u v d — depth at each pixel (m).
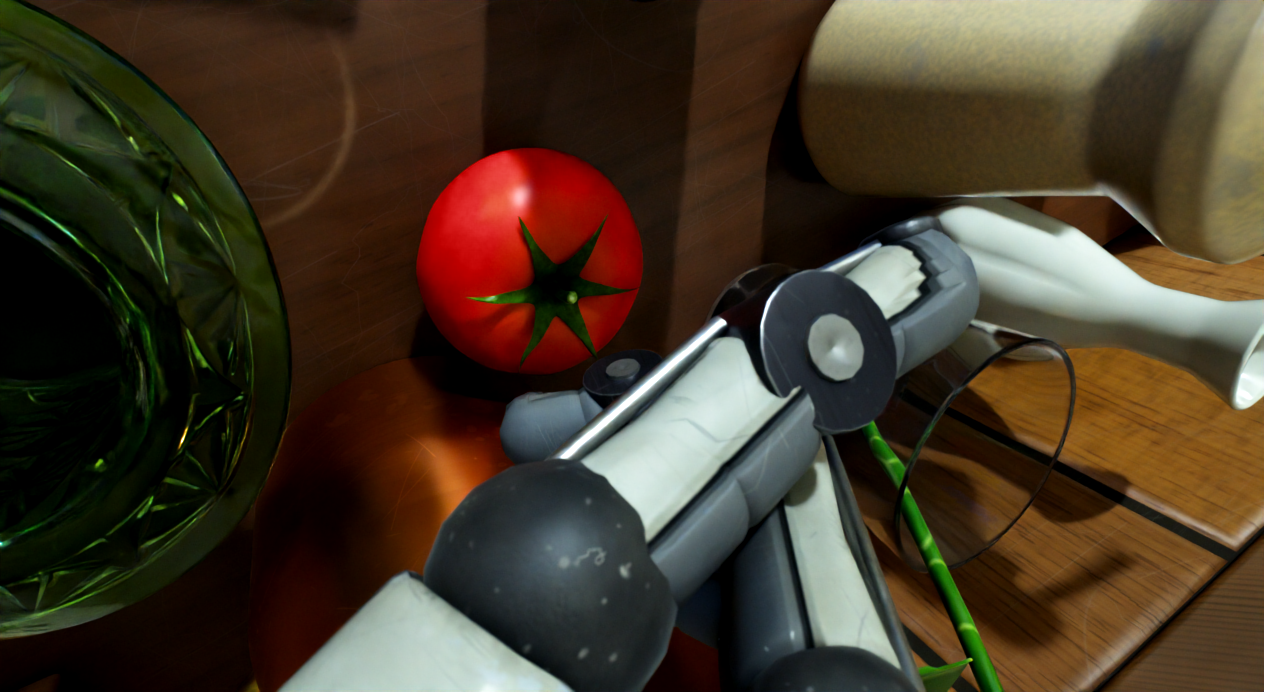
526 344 0.153
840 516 0.065
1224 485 0.219
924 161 0.180
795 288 0.053
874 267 0.062
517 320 0.148
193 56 0.138
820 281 0.054
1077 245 0.213
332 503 0.132
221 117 0.144
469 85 0.166
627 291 0.156
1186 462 0.231
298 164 0.154
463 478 0.133
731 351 0.053
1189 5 0.122
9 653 0.162
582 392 0.087
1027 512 0.230
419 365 0.177
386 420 0.151
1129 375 0.273
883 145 0.186
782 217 0.232
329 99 0.152
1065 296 0.208
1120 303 0.200
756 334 0.051
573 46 0.175
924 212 0.257
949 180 0.181
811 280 0.054
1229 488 0.218
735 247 0.226
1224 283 0.306
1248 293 0.296
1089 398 0.268
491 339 0.149
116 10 0.129
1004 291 0.219
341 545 0.124
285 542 0.133
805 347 0.052
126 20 0.131
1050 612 0.198
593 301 0.155
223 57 0.140
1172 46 0.121
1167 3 0.129
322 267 0.165
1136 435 0.246
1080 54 0.142
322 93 0.151
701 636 0.092
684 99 0.196
